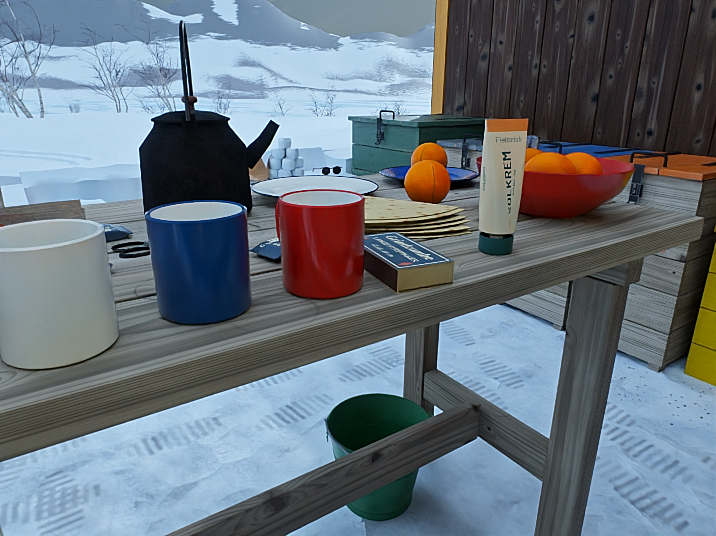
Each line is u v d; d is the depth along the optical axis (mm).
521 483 1259
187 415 1510
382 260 500
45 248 323
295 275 465
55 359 346
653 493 1229
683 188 1573
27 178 2286
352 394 1622
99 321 362
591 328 835
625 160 1776
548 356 1859
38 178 2299
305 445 1389
